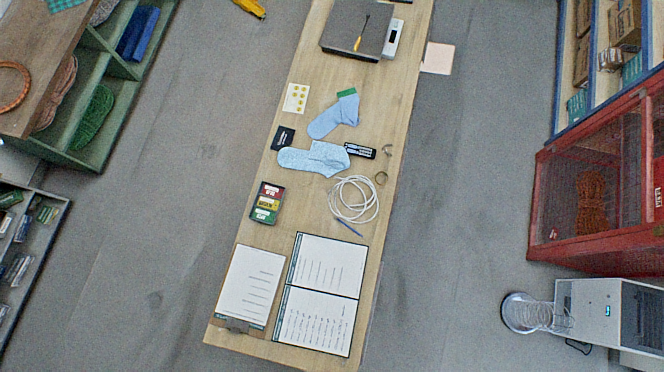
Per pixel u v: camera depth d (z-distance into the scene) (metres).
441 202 2.407
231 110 2.608
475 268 2.284
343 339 1.325
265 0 2.885
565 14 2.699
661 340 1.657
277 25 2.816
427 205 2.402
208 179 2.460
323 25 1.735
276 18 2.834
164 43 2.774
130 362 2.139
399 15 1.749
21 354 2.153
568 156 2.405
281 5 2.870
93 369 2.128
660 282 1.912
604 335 1.742
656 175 1.612
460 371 2.117
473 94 2.636
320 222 1.463
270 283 1.391
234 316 1.358
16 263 2.144
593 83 2.119
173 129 2.567
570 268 2.281
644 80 1.699
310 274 1.391
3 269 2.164
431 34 2.785
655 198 1.593
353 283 1.381
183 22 2.828
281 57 2.733
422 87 2.654
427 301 2.229
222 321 1.354
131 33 2.645
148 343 2.168
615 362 2.072
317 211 1.476
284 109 1.607
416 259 2.302
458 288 2.250
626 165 1.716
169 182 2.455
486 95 2.633
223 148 2.524
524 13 2.838
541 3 2.865
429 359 2.136
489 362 2.130
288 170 1.527
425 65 2.707
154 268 2.293
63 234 2.357
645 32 1.762
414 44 1.702
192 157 2.506
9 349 2.161
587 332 1.861
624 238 1.517
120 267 2.296
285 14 2.845
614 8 2.198
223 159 2.501
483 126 2.563
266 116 2.593
